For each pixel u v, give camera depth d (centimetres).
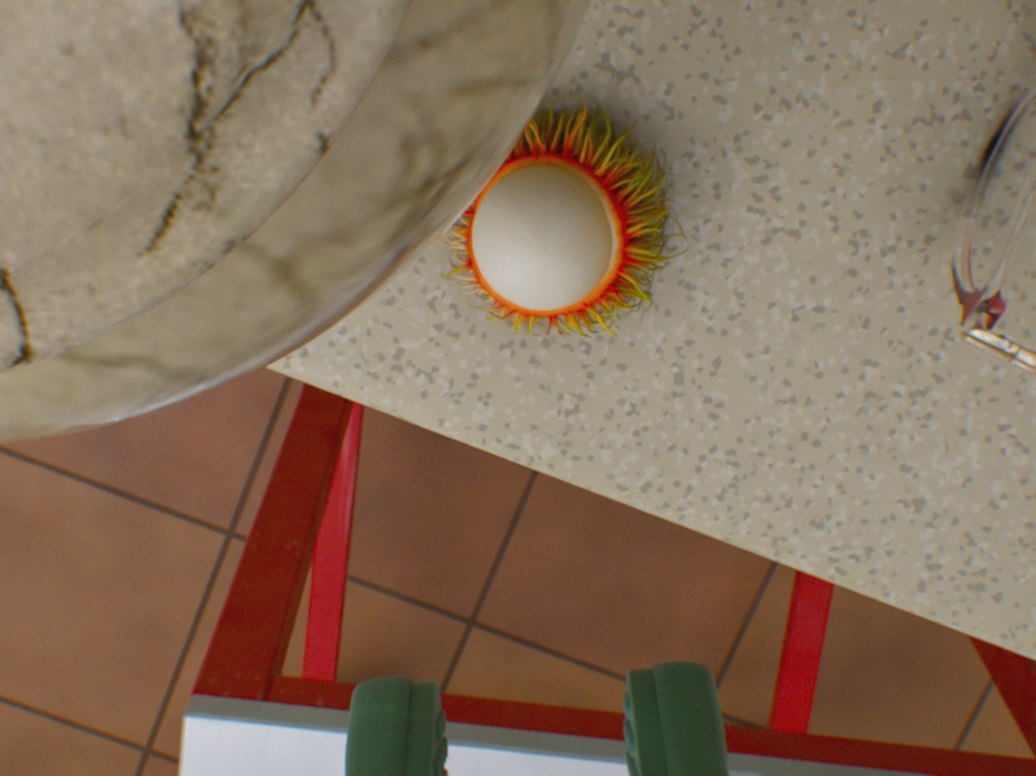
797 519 46.3
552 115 42.5
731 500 46.1
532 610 145.7
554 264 40.2
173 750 149.3
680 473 45.9
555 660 146.9
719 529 46.5
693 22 42.7
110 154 19.4
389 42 20.5
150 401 24.8
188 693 147.8
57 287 20.8
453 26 22.1
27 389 23.6
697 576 144.8
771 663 146.9
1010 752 149.1
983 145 43.5
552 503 143.0
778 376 45.2
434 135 23.0
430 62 22.2
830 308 44.7
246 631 74.0
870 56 42.9
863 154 43.6
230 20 19.1
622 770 67.7
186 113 19.5
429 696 24.0
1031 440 45.6
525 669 147.1
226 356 24.3
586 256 40.4
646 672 24.3
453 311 44.7
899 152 43.6
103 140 19.3
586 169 41.5
